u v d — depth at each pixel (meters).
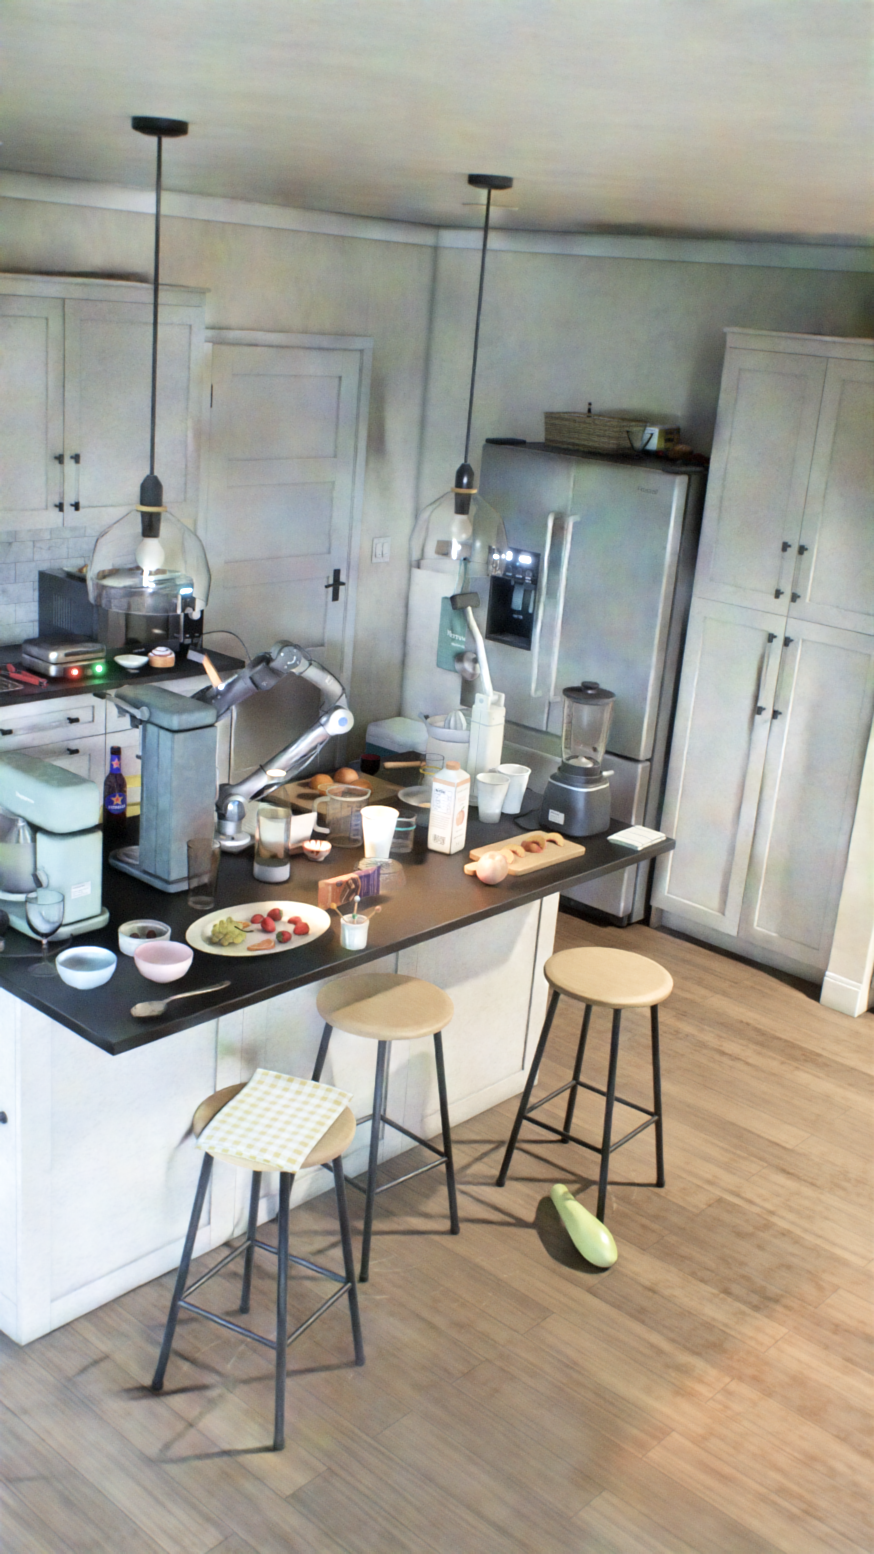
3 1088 3.251
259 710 6.847
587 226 5.744
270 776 3.643
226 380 6.187
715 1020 5.270
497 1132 4.447
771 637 5.350
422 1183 4.162
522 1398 3.382
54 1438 3.152
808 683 5.340
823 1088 4.865
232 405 6.262
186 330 5.553
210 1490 3.052
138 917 3.447
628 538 5.543
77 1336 3.456
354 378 6.706
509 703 6.062
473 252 6.722
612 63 1.822
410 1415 3.302
